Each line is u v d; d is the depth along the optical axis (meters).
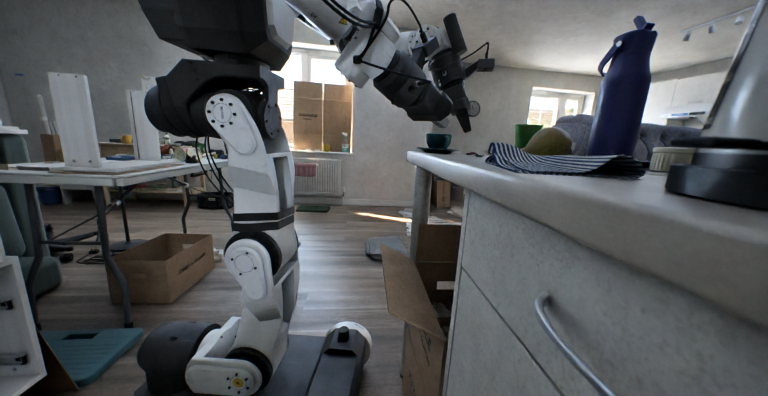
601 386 0.162
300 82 3.636
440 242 0.938
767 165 0.161
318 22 0.387
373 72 0.485
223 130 0.592
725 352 0.134
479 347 0.399
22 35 3.043
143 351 0.749
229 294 1.574
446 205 4.051
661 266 0.144
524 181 0.268
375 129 3.716
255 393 0.805
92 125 1.062
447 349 0.537
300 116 3.688
